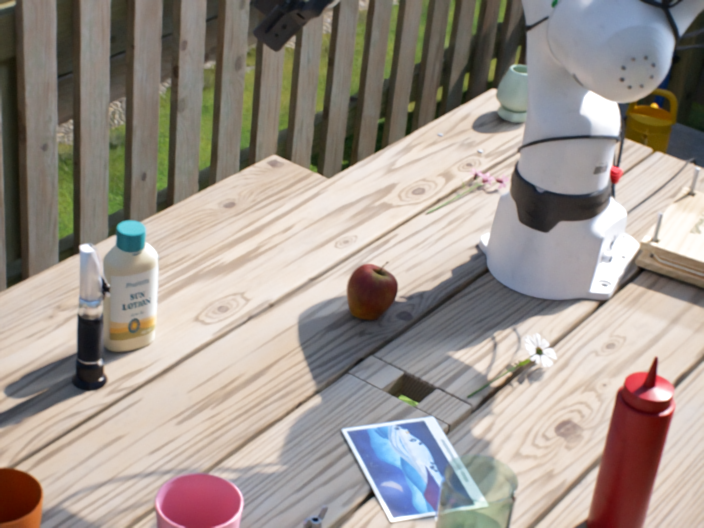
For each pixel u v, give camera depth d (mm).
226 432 1543
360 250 1894
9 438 1503
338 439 1551
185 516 1340
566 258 1806
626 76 1605
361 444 1546
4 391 1567
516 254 1824
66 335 1663
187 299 1748
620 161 1982
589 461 1562
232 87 2832
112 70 3726
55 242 2585
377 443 1550
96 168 2597
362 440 1552
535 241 1803
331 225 1927
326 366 1660
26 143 2428
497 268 1852
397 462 1527
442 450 1551
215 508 1336
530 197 1779
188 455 1506
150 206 2768
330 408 1595
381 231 1927
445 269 1862
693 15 1666
